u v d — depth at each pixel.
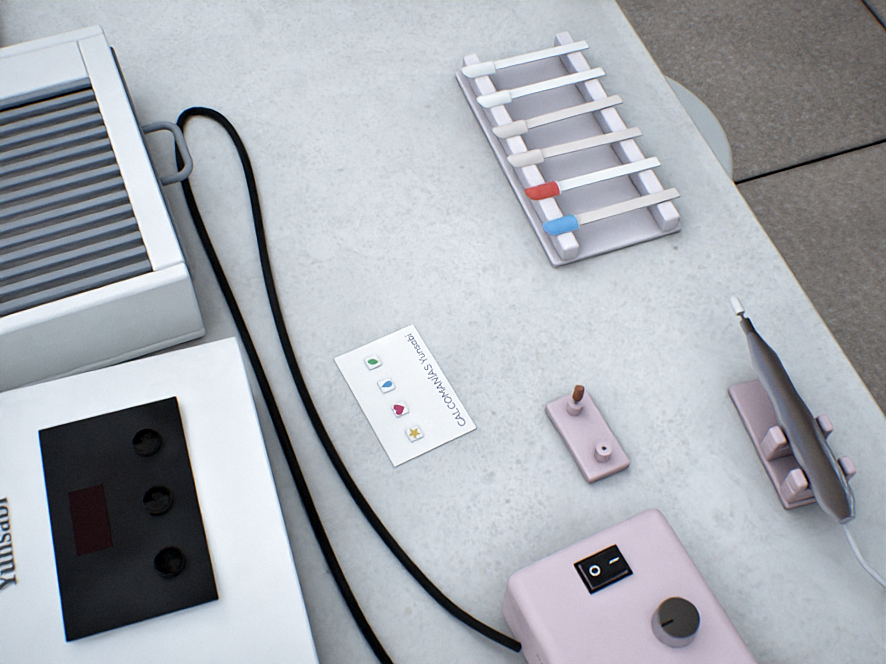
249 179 0.819
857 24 2.020
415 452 0.709
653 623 0.586
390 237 0.801
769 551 0.680
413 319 0.764
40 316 0.669
